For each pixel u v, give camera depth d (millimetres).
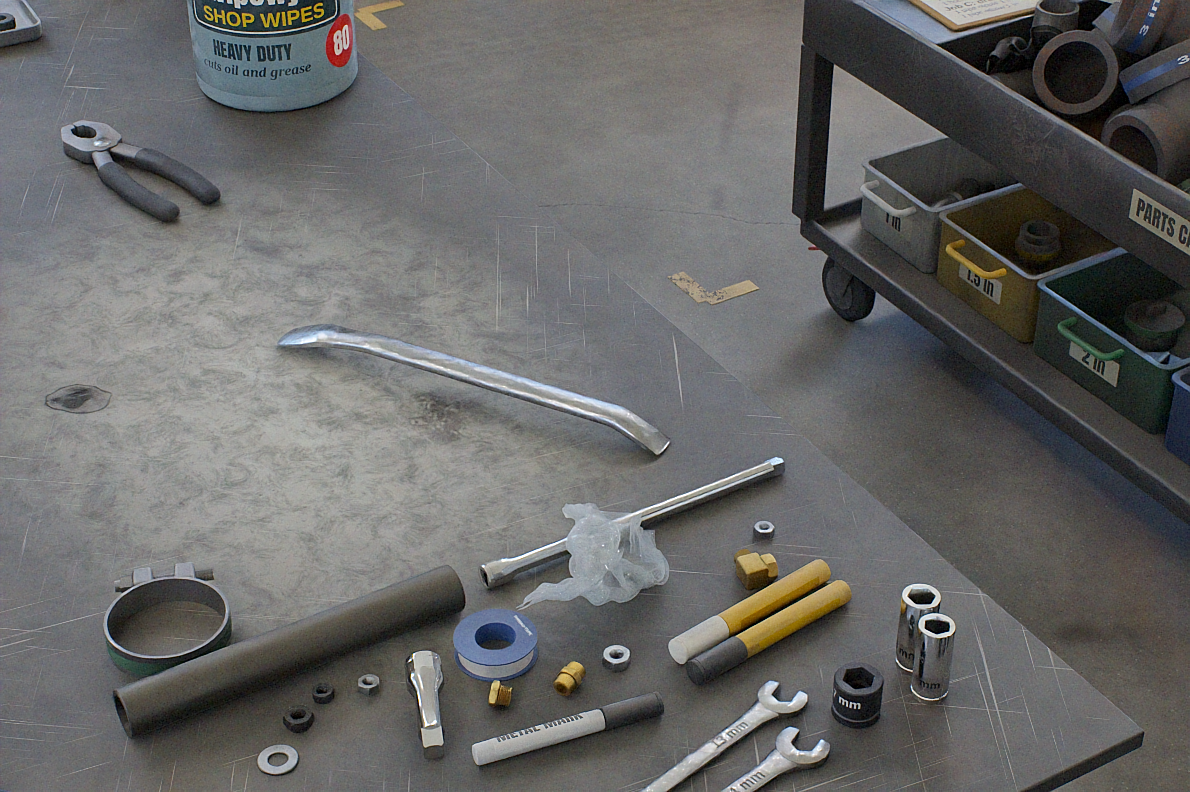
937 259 3025
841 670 1315
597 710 1309
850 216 3173
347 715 1326
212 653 1329
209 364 1652
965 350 2865
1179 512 2575
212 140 1958
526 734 1293
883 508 1498
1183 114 2446
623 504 1503
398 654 1373
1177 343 2879
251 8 1934
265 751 1297
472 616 1381
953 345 2886
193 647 1379
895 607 1409
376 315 1709
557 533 1476
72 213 1848
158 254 1790
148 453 1556
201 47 1990
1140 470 2616
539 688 1346
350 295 1734
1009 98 2603
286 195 1872
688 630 1368
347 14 2000
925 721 1320
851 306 3163
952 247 2916
